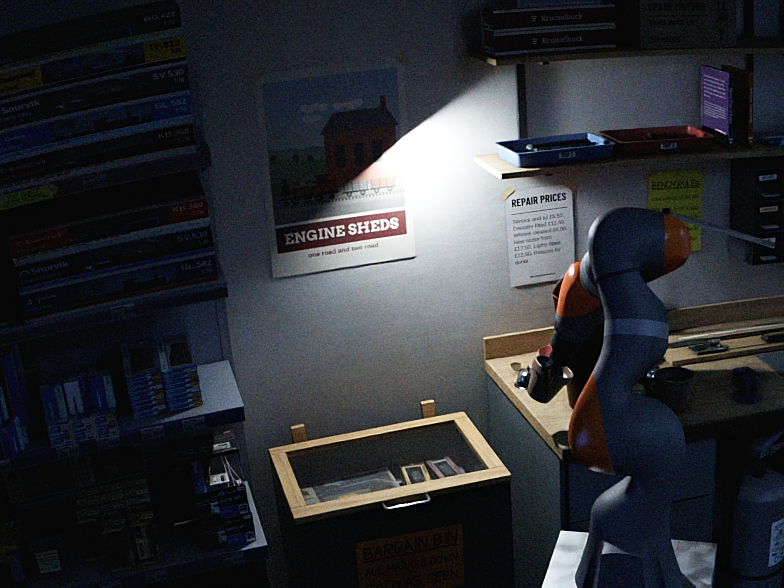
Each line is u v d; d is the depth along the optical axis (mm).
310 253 3273
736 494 3356
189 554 3202
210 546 3203
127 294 2767
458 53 3095
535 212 3425
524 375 3410
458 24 3048
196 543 3250
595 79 3258
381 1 2946
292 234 3226
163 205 2687
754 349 3584
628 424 2412
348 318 3416
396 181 3242
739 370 3295
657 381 3220
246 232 3179
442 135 3212
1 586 3109
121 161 2591
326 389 3511
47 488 3245
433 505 3224
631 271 2405
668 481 2476
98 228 2656
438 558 3315
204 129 2983
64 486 3261
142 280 2762
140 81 2501
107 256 2699
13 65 2362
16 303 2809
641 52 3003
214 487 3137
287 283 3299
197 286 2821
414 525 3237
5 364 2817
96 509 3176
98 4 2691
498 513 3305
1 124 2435
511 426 3513
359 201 3238
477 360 3624
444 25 3038
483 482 3223
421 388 3612
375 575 3277
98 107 2500
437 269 3426
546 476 3293
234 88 2950
